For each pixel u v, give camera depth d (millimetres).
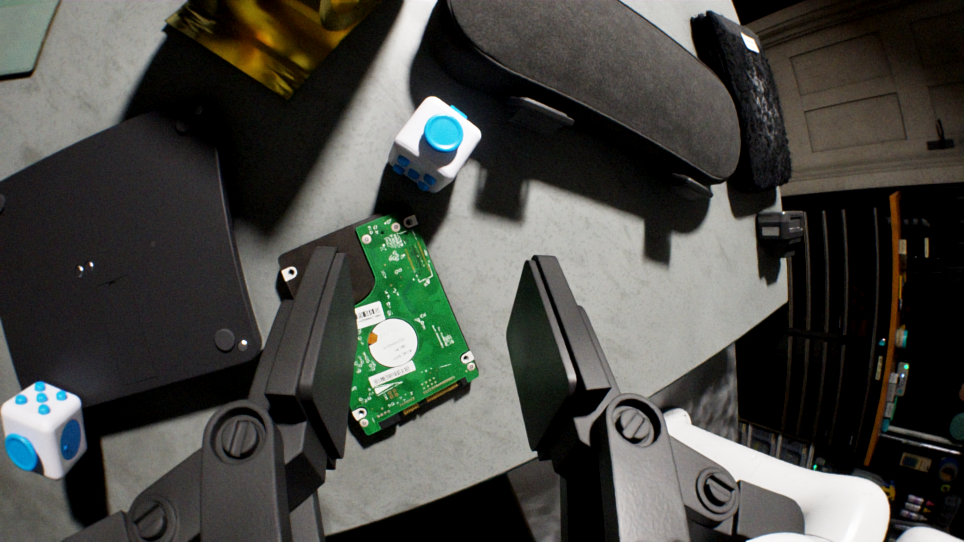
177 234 115
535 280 79
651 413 59
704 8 298
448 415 192
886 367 906
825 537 182
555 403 64
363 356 163
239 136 139
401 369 171
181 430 128
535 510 354
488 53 155
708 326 296
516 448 212
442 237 188
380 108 169
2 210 61
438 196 185
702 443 360
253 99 140
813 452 1296
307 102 152
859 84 1114
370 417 164
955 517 657
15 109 65
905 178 962
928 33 669
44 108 77
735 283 316
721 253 302
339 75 158
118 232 100
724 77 271
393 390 169
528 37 160
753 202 331
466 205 192
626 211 244
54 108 81
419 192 181
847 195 1270
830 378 1181
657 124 205
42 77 72
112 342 99
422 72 177
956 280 755
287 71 145
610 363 243
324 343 57
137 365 106
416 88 176
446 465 192
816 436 1242
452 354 182
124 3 92
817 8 1058
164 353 113
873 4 828
